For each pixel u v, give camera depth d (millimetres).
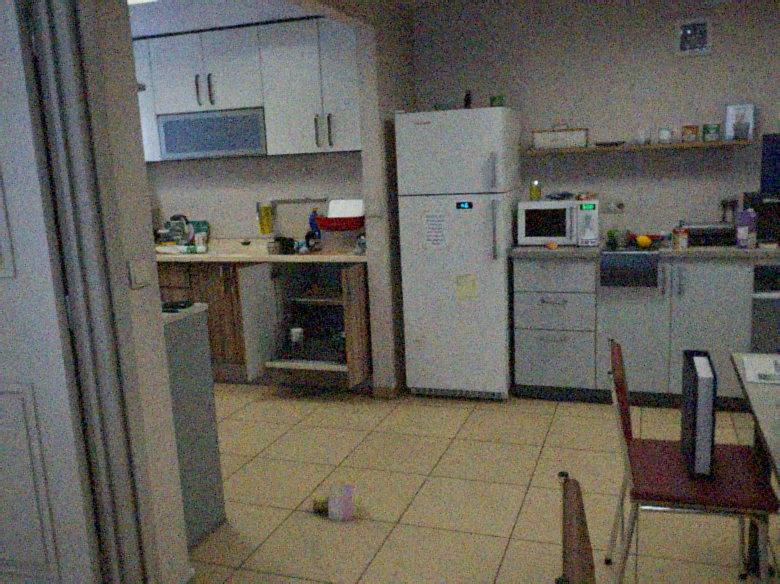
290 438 3867
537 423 3915
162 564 2324
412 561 2631
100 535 2412
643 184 4378
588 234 3998
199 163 5374
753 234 3755
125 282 2115
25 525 2245
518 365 4240
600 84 4350
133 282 2153
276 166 5169
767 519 2423
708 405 2087
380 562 2634
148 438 2247
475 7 4504
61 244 2229
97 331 2075
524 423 3924
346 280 4122
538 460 3444
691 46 4179
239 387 4802
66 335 2091
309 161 5077
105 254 2060
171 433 2356
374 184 4189
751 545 2456
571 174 4506
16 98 1953
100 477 2180
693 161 4262
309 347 4532
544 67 4437
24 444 2181
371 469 3436
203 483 2846
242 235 5370
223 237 5428
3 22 1919
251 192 5276
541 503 3020
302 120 4744
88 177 1991
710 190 4262
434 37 4624
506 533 2795
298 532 2876
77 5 1926
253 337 4477
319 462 3539
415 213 4166
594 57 4332
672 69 4205
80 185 1995
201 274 4815
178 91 5009
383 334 4353
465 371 4251
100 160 2009
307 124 4738
